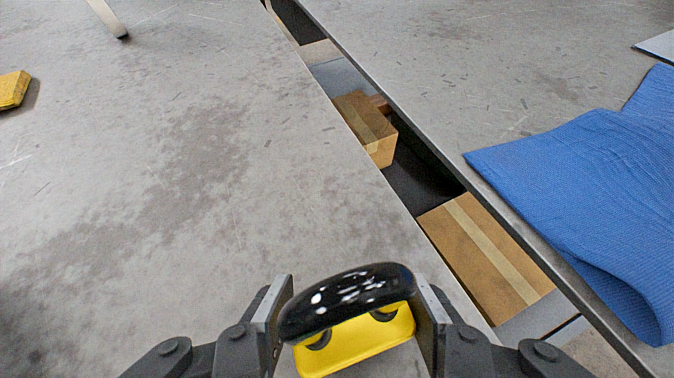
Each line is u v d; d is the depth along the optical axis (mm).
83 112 281
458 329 77
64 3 482
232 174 218
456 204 846
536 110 241
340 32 353
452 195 957
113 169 229
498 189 190
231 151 234
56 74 332
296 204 197
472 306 150
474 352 68
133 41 374
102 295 166
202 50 346
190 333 150
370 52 319
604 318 142
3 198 217
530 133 225
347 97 1020
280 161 223
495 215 187
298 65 311
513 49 304
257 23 385
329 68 1500
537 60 288
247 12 410
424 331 91
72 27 416
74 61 349
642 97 239
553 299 738
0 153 250
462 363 64
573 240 163
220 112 267
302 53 1996
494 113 242
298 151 229
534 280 698
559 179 192
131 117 271
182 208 201
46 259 182
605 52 289
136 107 281
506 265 725
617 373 785
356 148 227
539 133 225
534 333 694
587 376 60
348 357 93
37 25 429
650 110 228
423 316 92
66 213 204
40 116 281
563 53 293
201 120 261
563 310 721
